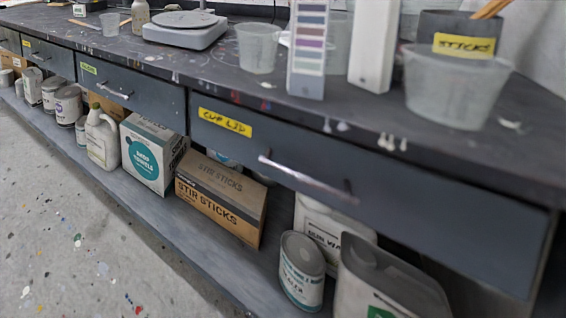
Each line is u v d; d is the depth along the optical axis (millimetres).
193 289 791
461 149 289
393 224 357
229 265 703
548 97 385
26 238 963
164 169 900
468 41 455
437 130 323
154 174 928
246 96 439
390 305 471
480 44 449
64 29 965
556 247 289
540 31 458
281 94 426
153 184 941
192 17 777
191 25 673
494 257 298
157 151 897
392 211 356
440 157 291
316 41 391
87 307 759
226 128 515
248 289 649
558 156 274
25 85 1586
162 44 728
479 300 557
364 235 610
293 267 608
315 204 674
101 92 800
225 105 508
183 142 1024
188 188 880
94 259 884
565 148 285
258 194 800
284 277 639
